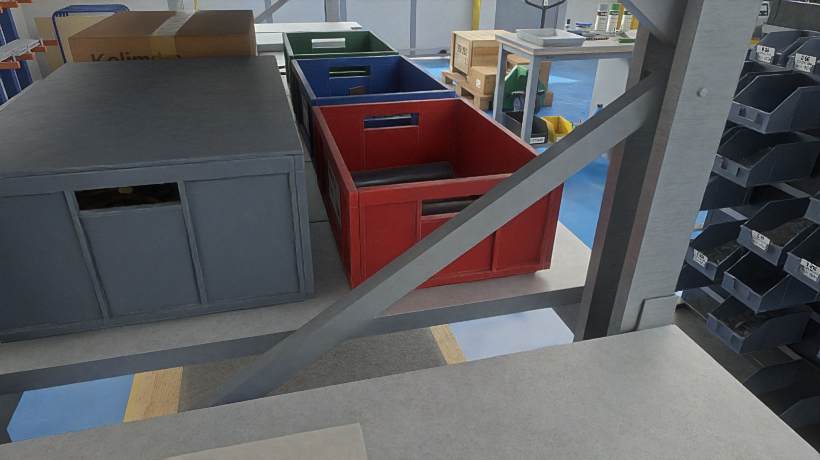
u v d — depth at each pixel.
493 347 2.259
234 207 0.656
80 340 0.675
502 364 0.646
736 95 1.646
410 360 1.384
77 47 1.112
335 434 0.304
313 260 0.849
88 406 1.952
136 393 2.009
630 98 0.597
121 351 0.658
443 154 1.108
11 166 0.580
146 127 0.703
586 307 0.781
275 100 0.826
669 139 0.586
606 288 0.793
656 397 0.602
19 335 0.654
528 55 3.520
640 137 0.682
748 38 0.552
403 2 7.195
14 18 5.722
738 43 0.551
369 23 7.209
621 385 0.617
